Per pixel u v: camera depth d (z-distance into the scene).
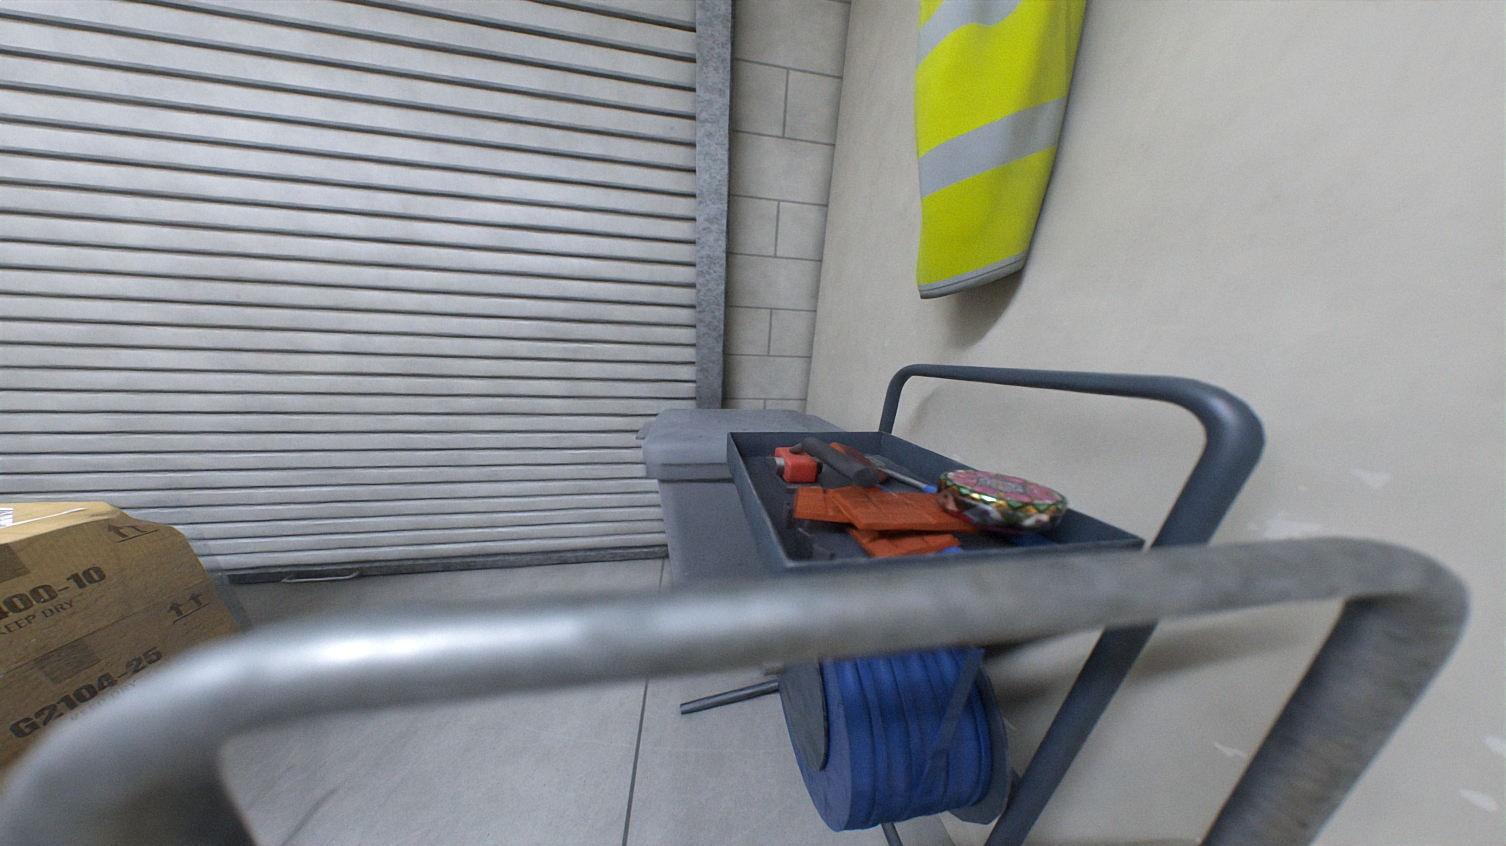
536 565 1.315
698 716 0.789
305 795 0.629
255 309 0.934
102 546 0.632
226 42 0.768
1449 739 0.205
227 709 0.072
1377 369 0.226
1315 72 0.248
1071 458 0.409
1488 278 0.194
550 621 0.087
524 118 0.890
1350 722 0.174
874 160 0.847
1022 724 0.471
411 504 1.175
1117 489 0.365
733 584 0.103
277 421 1.029
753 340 1.240
